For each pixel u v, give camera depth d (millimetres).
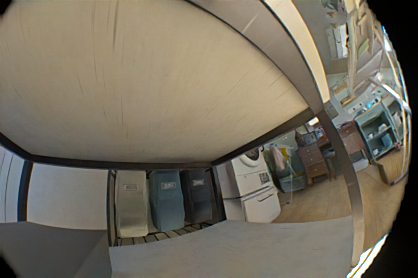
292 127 410
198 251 360
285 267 150
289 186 1941
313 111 300
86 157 501
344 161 219
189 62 181
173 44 149
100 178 799
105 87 192
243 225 540
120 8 89
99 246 178
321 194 936
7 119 143
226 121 379
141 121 313
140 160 640
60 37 88
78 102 204
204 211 886
